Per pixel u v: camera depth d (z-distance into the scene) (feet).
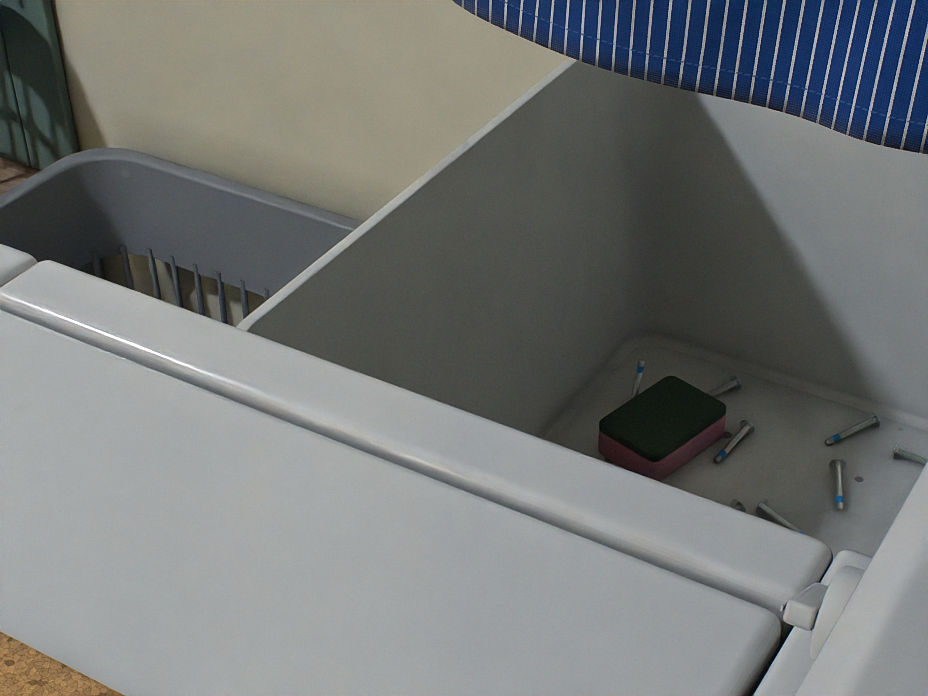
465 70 4.743
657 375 4.469
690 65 2.463
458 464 2.331
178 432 2.417
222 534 2.224
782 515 3.974
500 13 2.594
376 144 5.107
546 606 2.092
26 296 2.729
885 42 2.263
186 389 2.506
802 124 4.027
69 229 5.658
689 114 4.193
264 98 5.275
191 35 5.305
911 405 4.253
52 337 2.634
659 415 4.151
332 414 2.436
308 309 3.110
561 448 2.355
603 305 4.378
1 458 2.376
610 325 4.457
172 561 2.182
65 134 5.881
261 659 2.028
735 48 2.418
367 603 2.105
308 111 5.196
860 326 4.221
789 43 2.377
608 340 4.472
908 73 2.258
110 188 5.675
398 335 3.441
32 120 5.944
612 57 2.518
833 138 3.999
